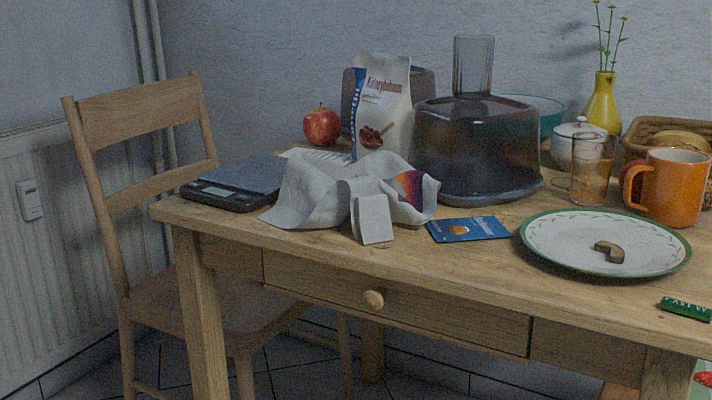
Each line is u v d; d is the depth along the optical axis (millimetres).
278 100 1680
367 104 1089
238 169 1062
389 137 1059
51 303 1542
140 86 1383
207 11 1702
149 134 1851
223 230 903
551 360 744
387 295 834
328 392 1699
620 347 695
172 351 1888
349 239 841
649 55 1199
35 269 1484
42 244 1491
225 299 1288
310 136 1246
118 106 1337
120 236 1692
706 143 1083
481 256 788
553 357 741
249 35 1657
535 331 742
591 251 779
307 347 1898
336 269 864
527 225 831
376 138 1083
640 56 1208
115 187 1653
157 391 1403
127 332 1382
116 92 1326
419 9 1399
